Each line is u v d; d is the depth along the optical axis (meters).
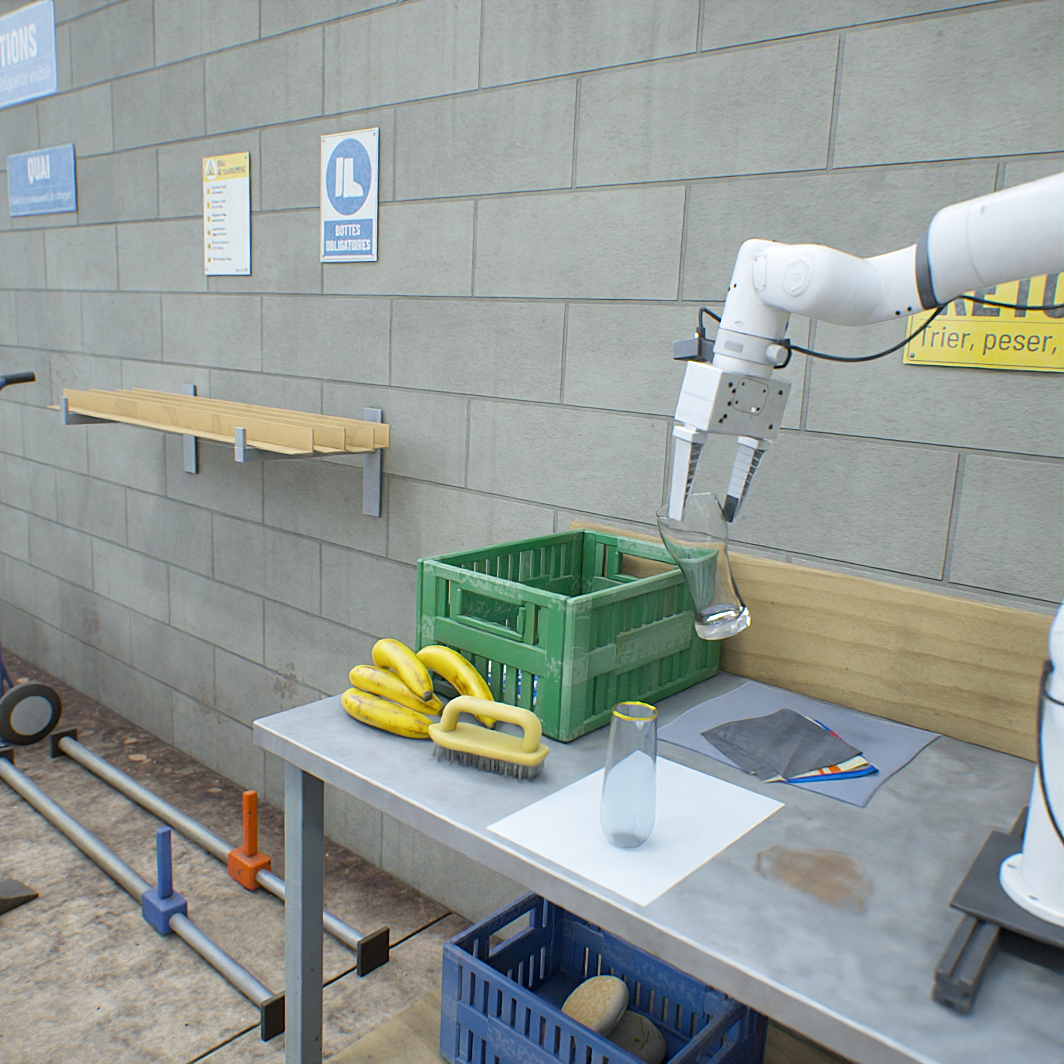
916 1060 0.755
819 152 1.490
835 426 1.524
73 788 2.773
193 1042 1.823
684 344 1.184
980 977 0.827
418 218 2.073
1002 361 1.350
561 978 1.699
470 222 1.977
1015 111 1.308
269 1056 1.798
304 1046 1.404
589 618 1.282
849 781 1.224
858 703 1.467
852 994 0.822
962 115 1.352
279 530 2.545
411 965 2.074
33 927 2.140
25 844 2.470
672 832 1.078
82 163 3.000
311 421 2.142
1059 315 1.298
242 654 2.734
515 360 1.942
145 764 2.943
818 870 1.013
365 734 1.297
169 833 2.117
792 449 1.576
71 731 2.979
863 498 1.509
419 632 1.456
